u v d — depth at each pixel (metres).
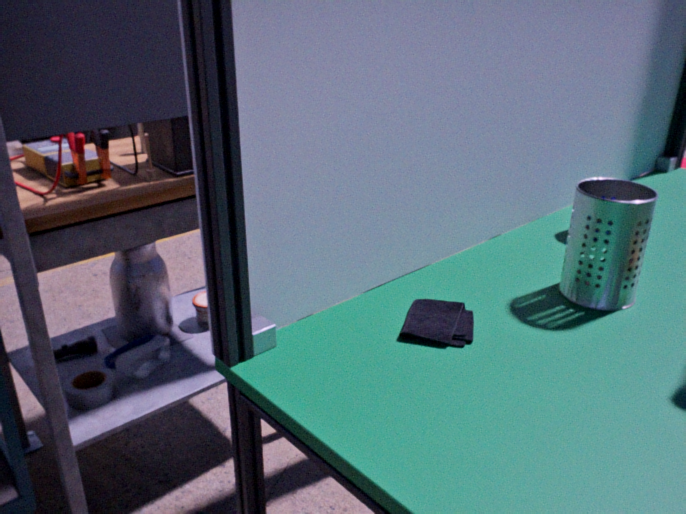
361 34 0.859
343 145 0.902
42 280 2.902
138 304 1.790
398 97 0.947
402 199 1.029
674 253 1.195
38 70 1.151
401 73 0.935
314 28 0.803
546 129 1.262
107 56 1.224
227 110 0.711
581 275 0.989
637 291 1.052
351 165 0.925
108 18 1.203
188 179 1.491
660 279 1.094
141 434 1.954
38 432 1.959
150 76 1.294
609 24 1.298
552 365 0.851
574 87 1.284
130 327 1.822
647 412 0.763
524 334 0.923
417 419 0.746
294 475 1.802
